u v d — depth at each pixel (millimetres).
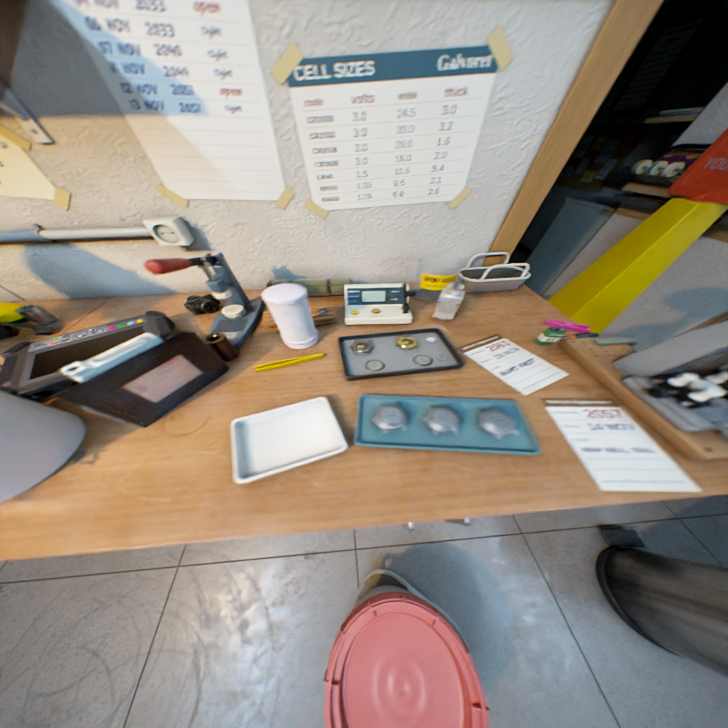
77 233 462
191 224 482
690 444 279
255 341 463
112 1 270
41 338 481
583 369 395
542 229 2609
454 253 586
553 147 411
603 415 329
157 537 235
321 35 300
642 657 646
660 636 611
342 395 362
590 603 722
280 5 280
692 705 590
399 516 245
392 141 393
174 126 359
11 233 455
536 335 464
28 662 655
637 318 1207
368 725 462
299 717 586
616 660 643
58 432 289
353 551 821
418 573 777
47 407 303
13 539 236
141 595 748
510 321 500
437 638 541
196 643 675
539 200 485
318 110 356
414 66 327
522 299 567
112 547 230
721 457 270
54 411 305
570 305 971
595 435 307
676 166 883
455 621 699
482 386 371
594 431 311
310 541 843
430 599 733
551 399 350
